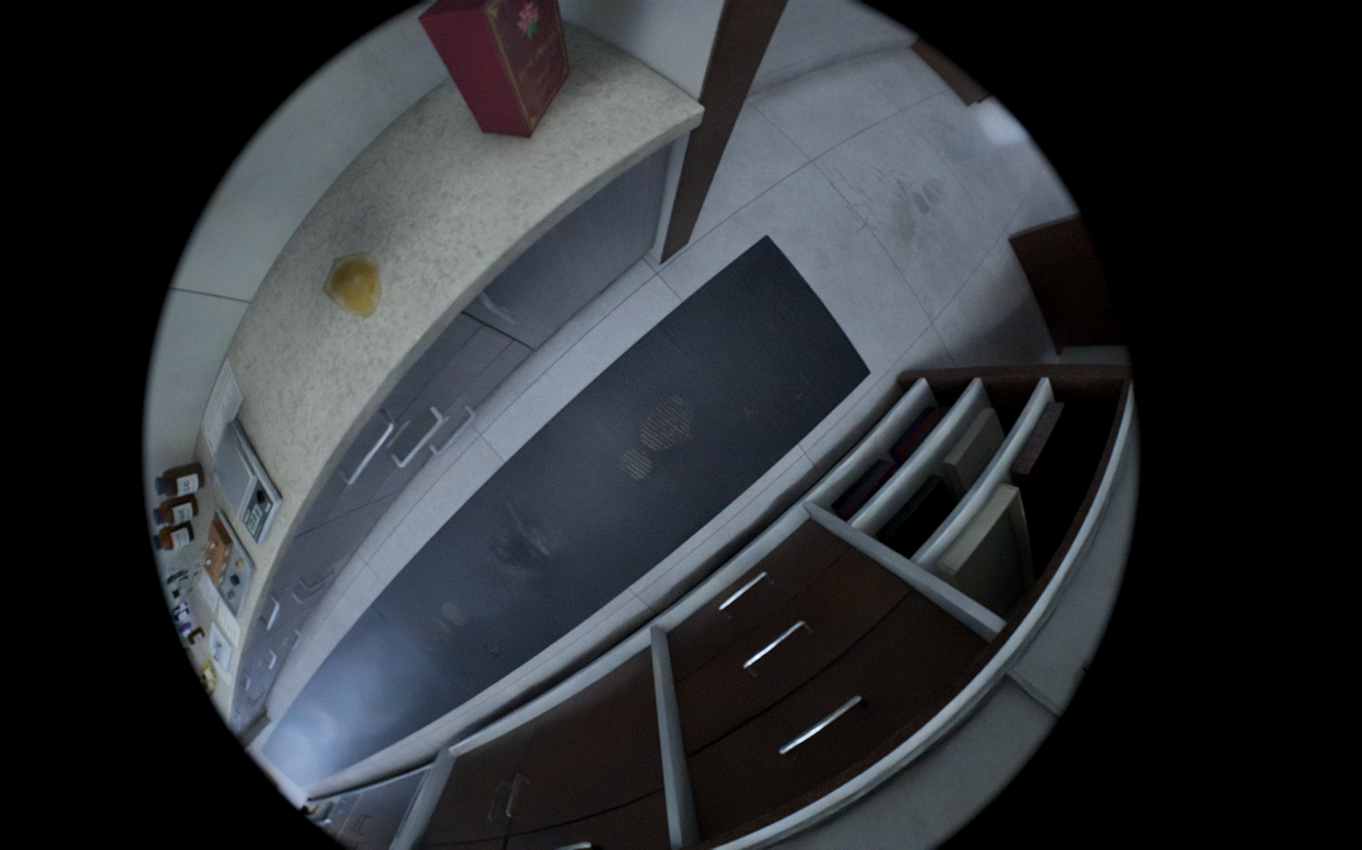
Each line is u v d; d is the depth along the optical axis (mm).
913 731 230
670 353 800
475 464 827
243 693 555
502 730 833
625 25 211
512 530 851
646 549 869
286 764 1093
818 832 232
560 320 693
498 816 508
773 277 779
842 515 710
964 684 225
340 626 892
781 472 855
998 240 765
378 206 271
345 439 317
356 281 283
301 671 929
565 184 280
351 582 867
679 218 570
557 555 864
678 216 557
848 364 816
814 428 838
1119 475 194
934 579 359
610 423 819
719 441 834
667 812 361
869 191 746
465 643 900
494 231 284
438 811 602
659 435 827
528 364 796
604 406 813
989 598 421
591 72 256
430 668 914
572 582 877
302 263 273
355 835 565
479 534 850
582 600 886
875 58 644
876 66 653
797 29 437
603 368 804
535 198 281
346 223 271
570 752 609
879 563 503
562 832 405
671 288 781
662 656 680
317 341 290
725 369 809
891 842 162
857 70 663
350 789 1088
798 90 689
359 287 284
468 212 279
